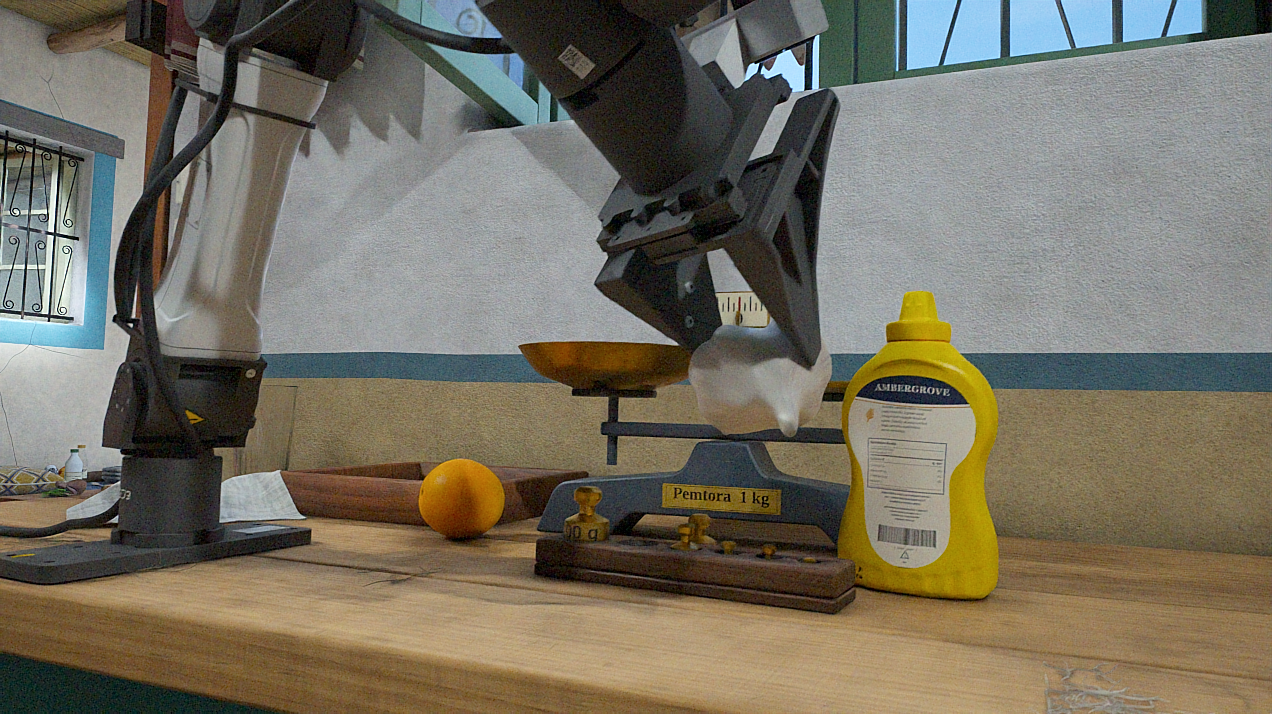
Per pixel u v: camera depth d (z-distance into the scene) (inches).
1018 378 33.29
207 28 19.92
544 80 14.08
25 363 164.53
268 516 32.06
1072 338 32.65
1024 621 18.70
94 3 158.72
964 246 34.42
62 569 19.95
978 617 18.96
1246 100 30.93
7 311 164.42
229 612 17.71
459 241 44.09
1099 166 32.69
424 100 45.58
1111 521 31.73
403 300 45.26
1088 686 14.17
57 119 169.77
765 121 14.97
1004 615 19.22
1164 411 31.30
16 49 163.09
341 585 20.61
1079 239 32.79
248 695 16.62
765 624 17.87
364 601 19.01
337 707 15.76
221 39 20.19
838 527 26.76
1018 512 32.98
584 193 41.39
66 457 171.60
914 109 35.52
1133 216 32.12
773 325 16.23
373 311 45.99
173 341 21.63
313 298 47.71
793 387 15.53
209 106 21.13
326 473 36.14
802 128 15.19
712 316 17.33
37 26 166.62
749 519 27.77
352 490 32.36
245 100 20.54
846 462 35.66
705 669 14.64
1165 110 31.93
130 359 22.97
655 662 14.97
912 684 14.11
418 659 15.15
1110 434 31.93
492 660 14.84
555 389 41.28
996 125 34.23
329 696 15.85
